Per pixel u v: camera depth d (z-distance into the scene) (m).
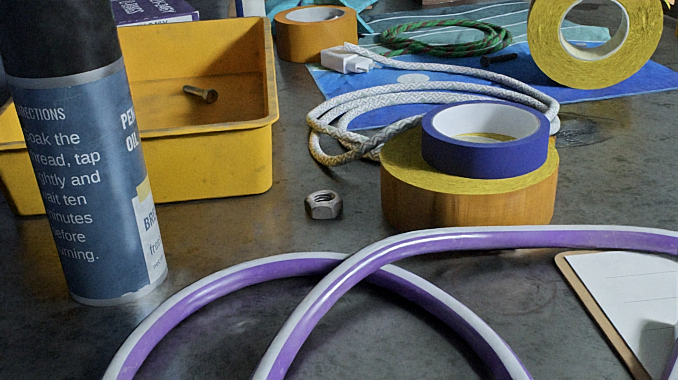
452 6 1.133
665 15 4.264
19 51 0.374
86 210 0.419
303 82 0.834
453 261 0.479
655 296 0.426
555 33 0.737
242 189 0.575
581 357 0.388
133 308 0.451
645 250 0.466
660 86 0.756
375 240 0.509
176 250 0.511
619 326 0.403
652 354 0.381
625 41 0.725
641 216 0.519
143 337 0.401
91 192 0.415
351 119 0.708
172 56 0.854
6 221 0.565
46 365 0.406
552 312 0.425
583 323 0.414
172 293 0.463
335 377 0.385
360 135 0.638
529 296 0.440
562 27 0.980
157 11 0.990
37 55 0.373
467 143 0.485
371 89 0.770
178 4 1.024
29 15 0.363
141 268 0.454
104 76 0.394
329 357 0.399
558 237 0.471
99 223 0.425
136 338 0.398
